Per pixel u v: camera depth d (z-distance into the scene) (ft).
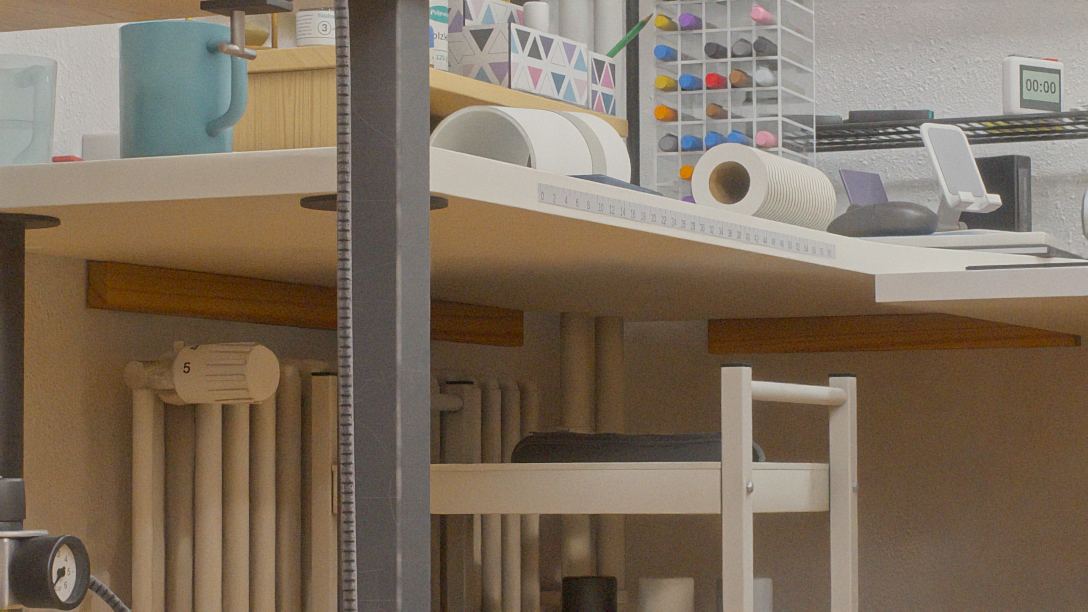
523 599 10.308
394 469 5.767
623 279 9.398
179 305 8.870
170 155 6.877
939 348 11.242
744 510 8.214
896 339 11.307
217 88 6.932
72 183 6.883
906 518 11.368
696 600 11.700
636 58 10.859
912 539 11.354
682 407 11.765
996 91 11.308
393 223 5.795
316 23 8.747
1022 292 8.658
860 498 11.447
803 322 11.462
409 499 5.793
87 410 8.565
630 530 11.829
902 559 11.366
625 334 11.881
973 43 11.355
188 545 8.669
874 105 11.504
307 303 9.552
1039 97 10.660
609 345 11.387
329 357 9.832
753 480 8.468
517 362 11.098
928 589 11.318
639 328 11.857
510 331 10.870
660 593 8.991
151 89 6.889
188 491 8.678
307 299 9.552
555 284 9.618
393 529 5.761
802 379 11.567
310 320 9.566
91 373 8.588
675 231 7.836
